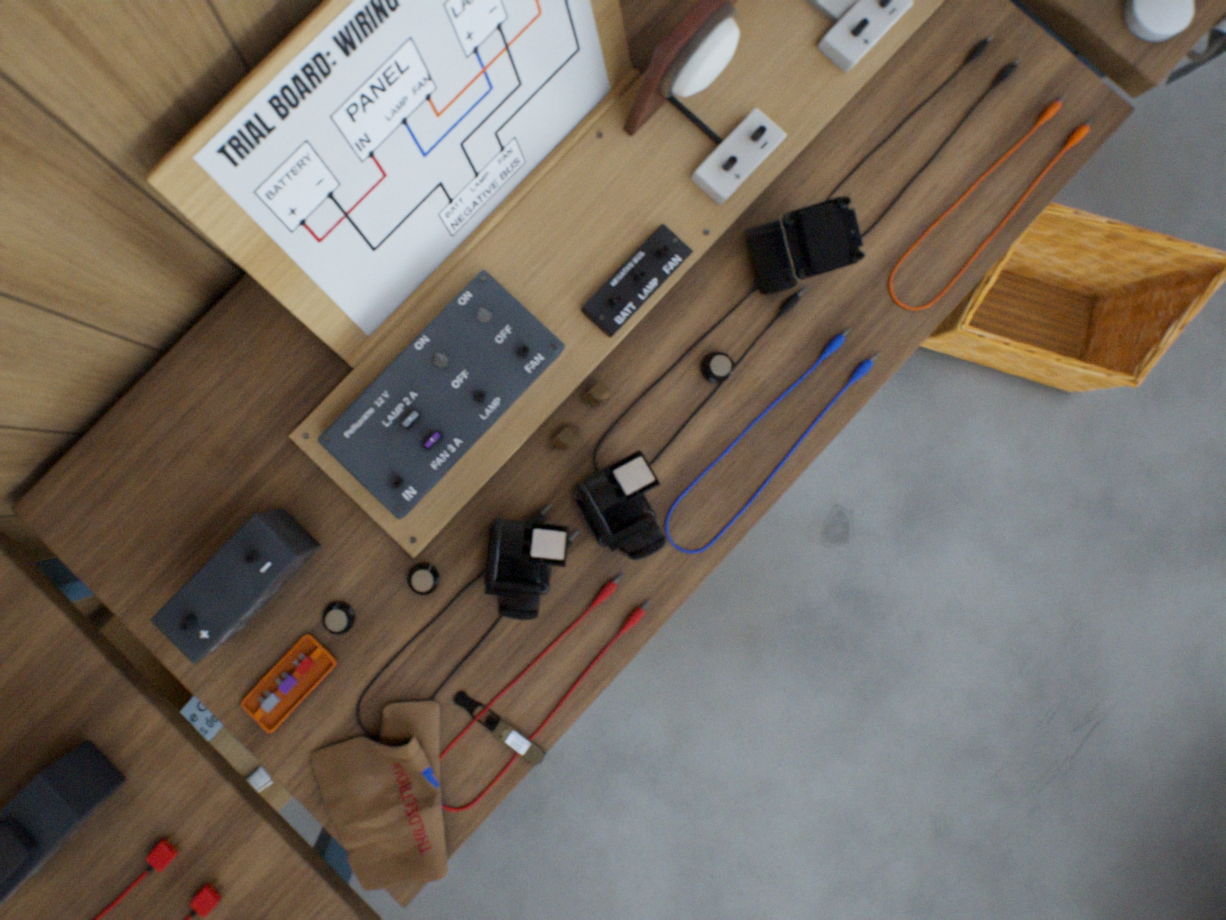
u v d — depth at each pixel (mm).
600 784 1642
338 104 626
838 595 1677
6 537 849
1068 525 1690
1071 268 1641
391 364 781
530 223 839
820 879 1624
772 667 1664
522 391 779
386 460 771
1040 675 1661
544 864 1628
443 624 812
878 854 1628
